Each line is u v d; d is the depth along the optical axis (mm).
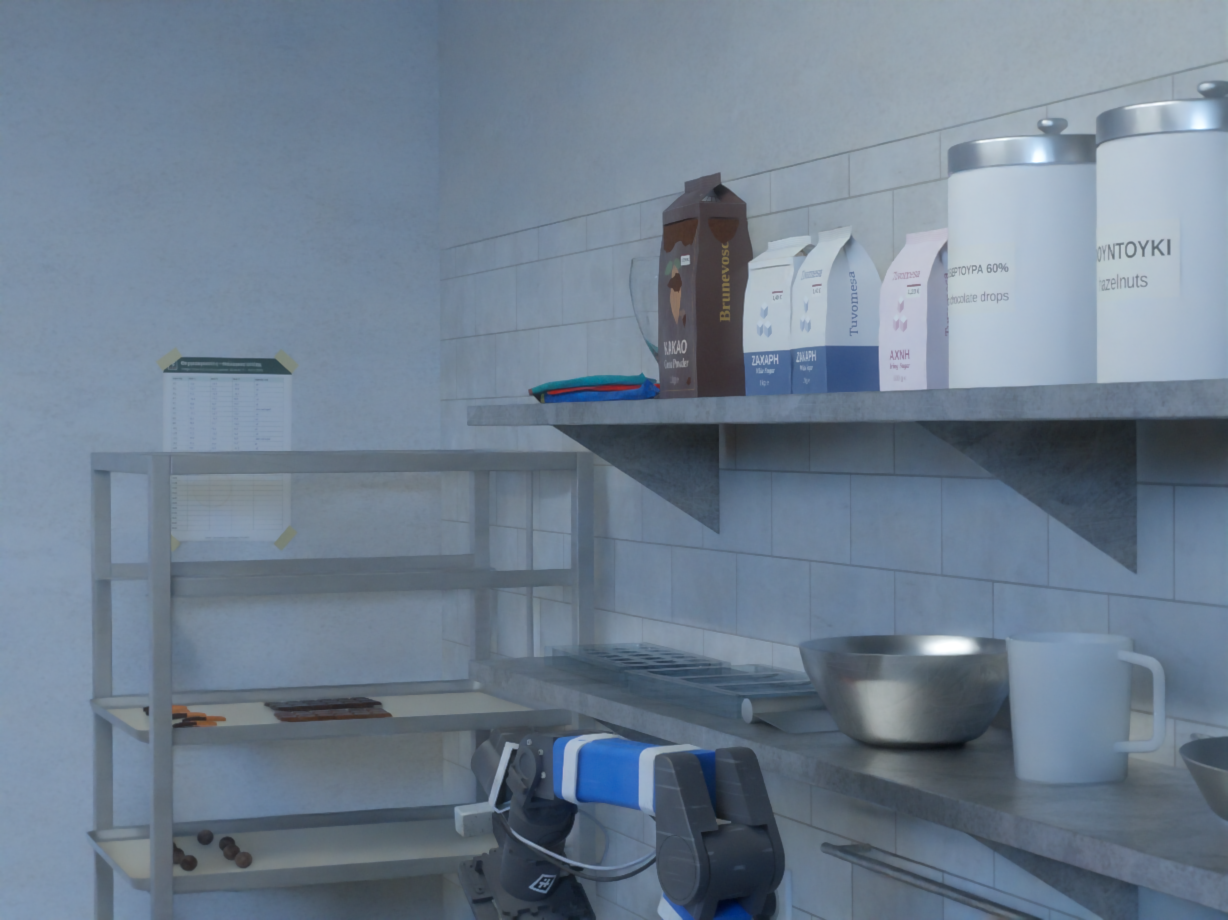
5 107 3706
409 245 3948
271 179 3861
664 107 3059
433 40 3960
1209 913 1983
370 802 3930
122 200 3774
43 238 3729
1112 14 2105
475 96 3780
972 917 2347
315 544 3892
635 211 3155
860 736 2143
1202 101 1659
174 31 3802
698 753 2023
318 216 3890
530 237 3543
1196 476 1995
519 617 3603
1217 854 1601
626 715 2492
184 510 3812
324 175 3894
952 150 1930
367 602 3925
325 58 3893
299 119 3878
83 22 3749
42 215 3728
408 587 3144
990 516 2308
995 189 1881
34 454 3726
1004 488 2283
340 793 3911
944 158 2386
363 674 3924
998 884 2300
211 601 3830
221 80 3830
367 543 3925
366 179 3920
